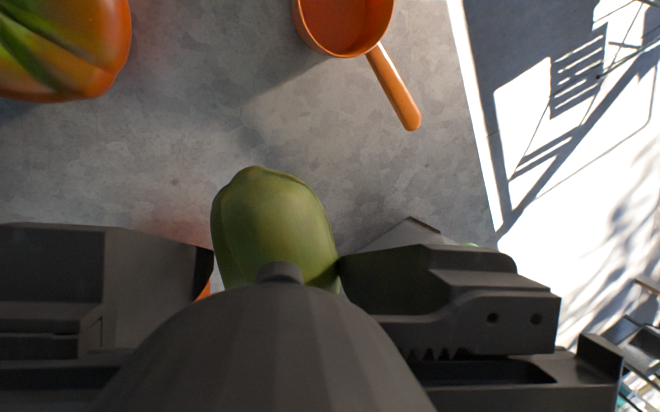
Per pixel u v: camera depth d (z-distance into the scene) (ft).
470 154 1.018
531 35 4.190
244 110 0.735
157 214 0.773
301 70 0.738
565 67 4.613
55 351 0.195
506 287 0.233
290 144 0.807
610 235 7.131
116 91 0.639
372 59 0.660
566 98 4.884
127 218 0.754
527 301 0.226
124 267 0.247
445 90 0.886
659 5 3.771
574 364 0.242
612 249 7.443
